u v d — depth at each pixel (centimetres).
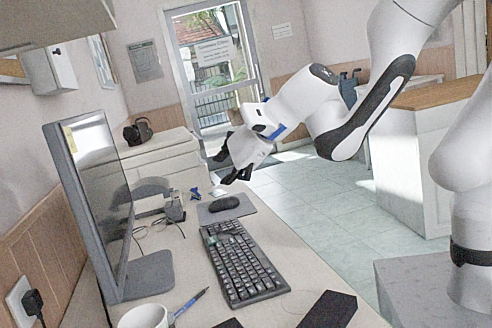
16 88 97.9
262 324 64.0
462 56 246.1
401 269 95.2
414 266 95.0
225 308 71.1
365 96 68.5
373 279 186.4
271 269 77.0
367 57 355.2
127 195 105.6
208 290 78.7
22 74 101.8
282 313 65.4
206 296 76.7
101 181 75.0
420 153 194.0
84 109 181.7
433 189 199.9
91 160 71.2
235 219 108.7
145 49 445.1
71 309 85.6
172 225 122.0
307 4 444.4
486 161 61.8
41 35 51.1
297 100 73.9
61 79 112.8
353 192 301.6
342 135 72.8
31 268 75.5
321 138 75.8
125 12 433.9
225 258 86.7
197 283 82.6
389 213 250.4
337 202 290.4
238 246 91.0
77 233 112.4
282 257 84.1
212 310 71.5
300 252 84.2
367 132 73.3
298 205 304.7
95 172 71.8
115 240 72.5
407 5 60.0
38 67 108.6
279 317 64.6
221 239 99.0
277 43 465.3
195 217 123.8
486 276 72.4
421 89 235.6
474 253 72.7
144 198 135.1
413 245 206.3
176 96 464.9
